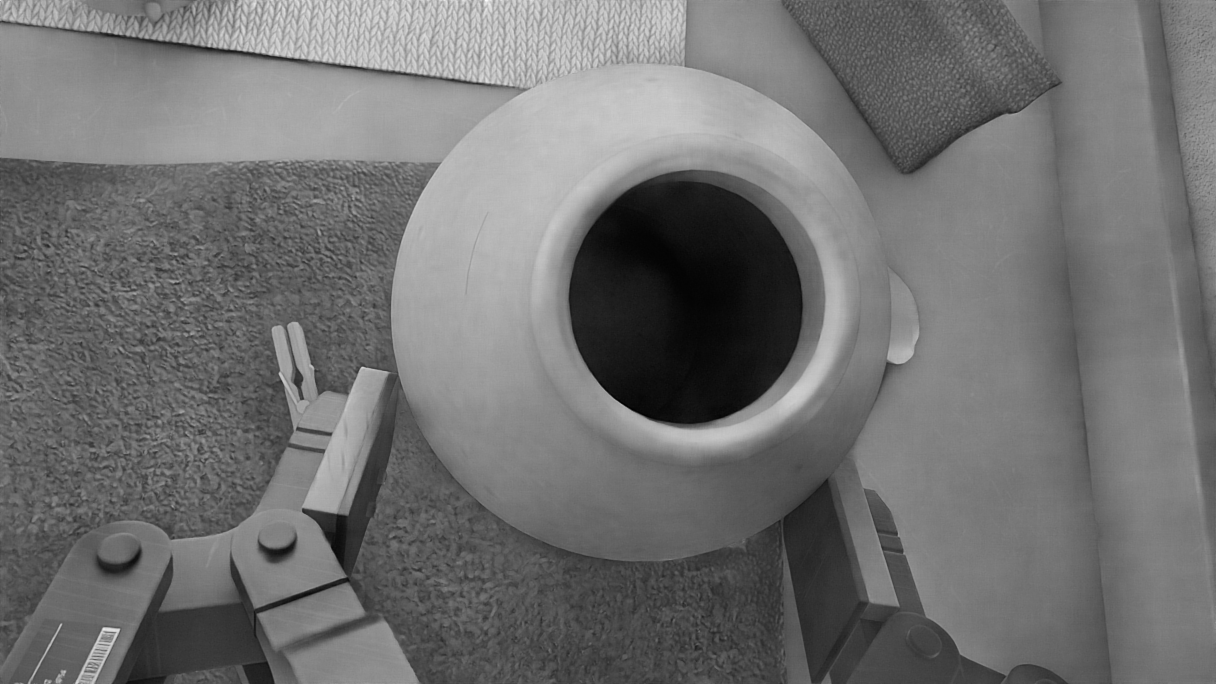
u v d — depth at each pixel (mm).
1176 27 441
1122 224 451
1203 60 425
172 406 384
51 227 386
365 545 390
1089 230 474
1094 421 468
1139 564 436
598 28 456
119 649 103
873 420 451
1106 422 459
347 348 403
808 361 112
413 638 387
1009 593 450
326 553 121
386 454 163
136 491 375
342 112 425
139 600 109
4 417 370
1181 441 412
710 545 143
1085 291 476
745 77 472
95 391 379
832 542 153
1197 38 429
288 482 136
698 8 473
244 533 121
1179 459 413
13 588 360
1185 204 429
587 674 399
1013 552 454
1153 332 430
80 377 379
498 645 394
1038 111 506
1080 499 467
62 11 404
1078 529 464
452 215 133
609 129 126
